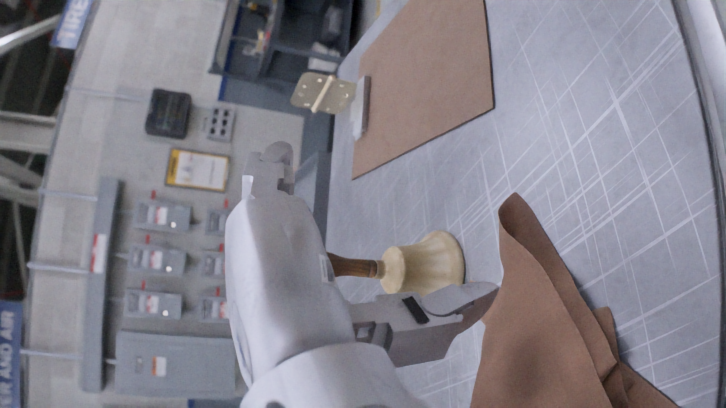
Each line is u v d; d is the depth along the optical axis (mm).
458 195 331
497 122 291
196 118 3023
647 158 169
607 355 166
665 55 159
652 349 152
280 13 2805
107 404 2391
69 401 2263
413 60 435
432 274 311
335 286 133
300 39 3571
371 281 477
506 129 280
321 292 126
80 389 2320
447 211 344
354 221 557
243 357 126
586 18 210
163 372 2508
